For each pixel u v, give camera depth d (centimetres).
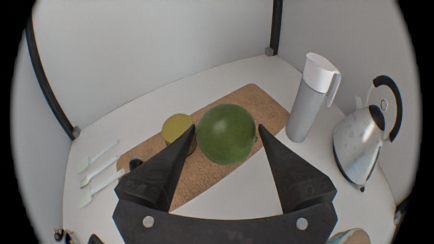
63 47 22.1
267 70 61.2
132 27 37.5
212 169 33.2
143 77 51.3
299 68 60.5
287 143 36.2
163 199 6.9
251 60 67.9
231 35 58.3
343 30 28.9
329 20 33.3
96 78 39.2
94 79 38.8
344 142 25.6
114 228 21.8
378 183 17.5
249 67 63.2
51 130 24.3
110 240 19.2
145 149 37.6
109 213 24.1
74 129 40.2
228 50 62.6
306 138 36.4
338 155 26.9
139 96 55.0
